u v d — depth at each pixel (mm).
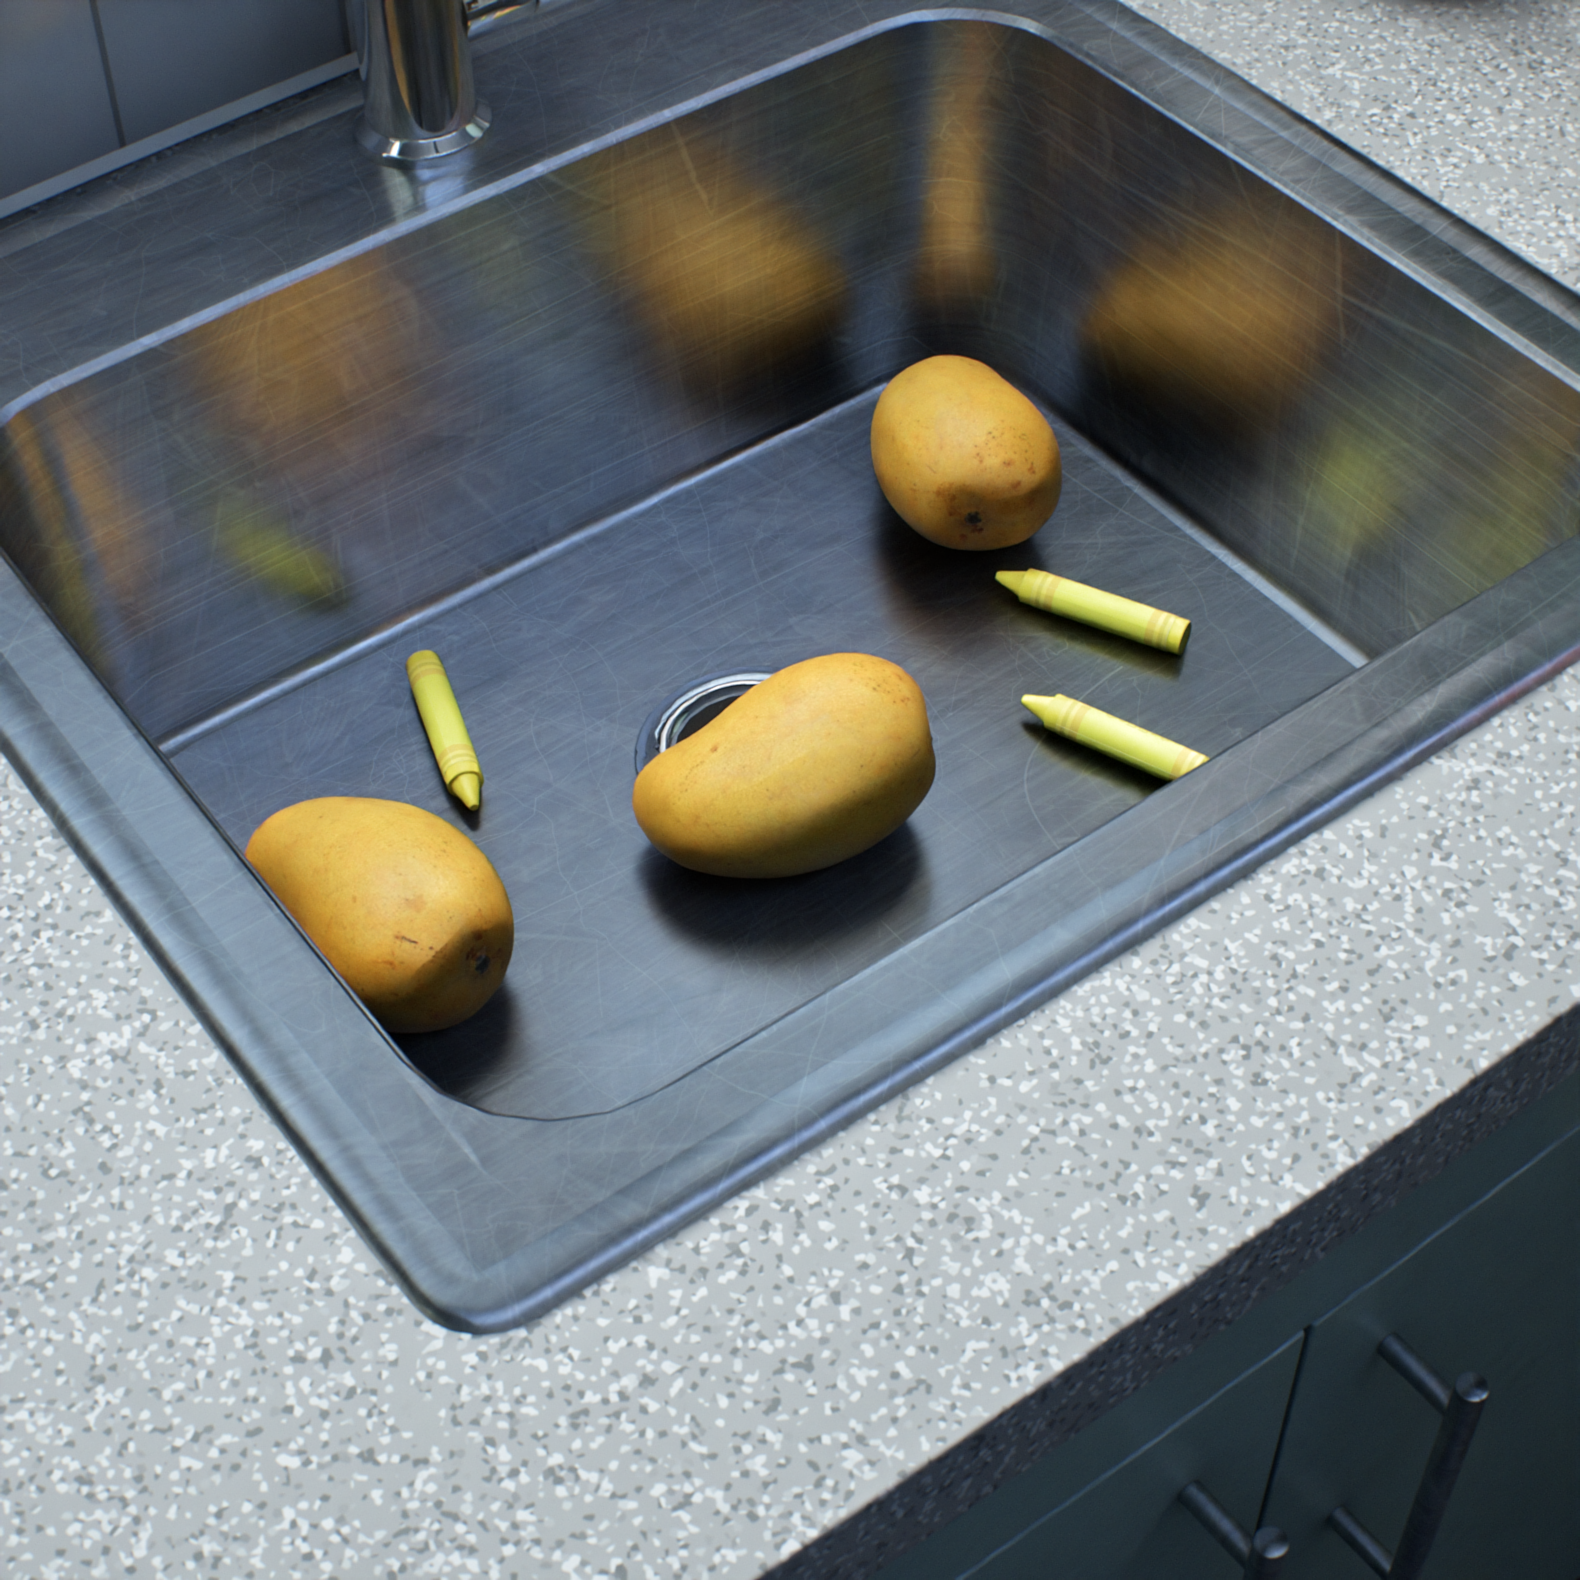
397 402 1017
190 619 1013
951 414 1061
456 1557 620
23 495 929
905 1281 669
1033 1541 831
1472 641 813
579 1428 643
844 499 1124
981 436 1053
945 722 1035
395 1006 902
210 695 1040
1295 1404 909
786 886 982
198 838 773
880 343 1159
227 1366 657
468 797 1002
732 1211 685
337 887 913
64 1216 688
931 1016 720
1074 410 1144
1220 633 1064
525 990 952
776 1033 720
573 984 954
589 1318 664
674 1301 667
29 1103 713
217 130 1026
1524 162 990
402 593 1072
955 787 1012
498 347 1032
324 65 1044
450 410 1035
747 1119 700
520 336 1036
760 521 1116
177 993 737
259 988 735
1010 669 1054
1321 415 1015
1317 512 1040
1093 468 1133
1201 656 1056
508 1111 917
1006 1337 657
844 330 1141
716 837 950
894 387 1093
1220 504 1088
